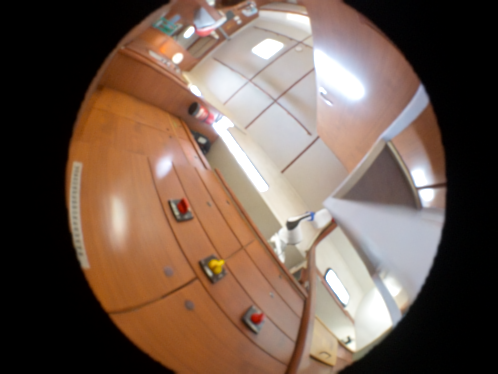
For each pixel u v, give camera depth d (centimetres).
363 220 11.0
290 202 173.0
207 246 41.0
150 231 27.6
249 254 55.2
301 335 35.1
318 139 176.2
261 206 146.7
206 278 32.2
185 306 21.5
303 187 178.9
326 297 113.0
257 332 26.9
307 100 183.2
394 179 37.7
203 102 117.3
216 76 247.6
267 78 207.5
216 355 15.2
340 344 43.8
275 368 17.2
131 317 9.3
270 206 148.4
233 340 21.6
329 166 169.6
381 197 40.0
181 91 93.0
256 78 214.7
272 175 185.0
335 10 14.1
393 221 6.2
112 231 17.7
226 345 19.3
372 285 124.3
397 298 64.7
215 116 142.2
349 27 18.3
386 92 29.4
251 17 212.0
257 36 221.8
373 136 59.1
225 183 77.7
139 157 37.3
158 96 80.9
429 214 20.3
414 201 32.1
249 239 63.2
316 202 172.1
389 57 14.4
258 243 66.9
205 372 8.6
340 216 18.9
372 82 33.2
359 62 30.9
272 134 197.8
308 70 182.5
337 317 102.9
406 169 32.9
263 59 213.3
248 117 212.3
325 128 119.7
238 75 228.8
